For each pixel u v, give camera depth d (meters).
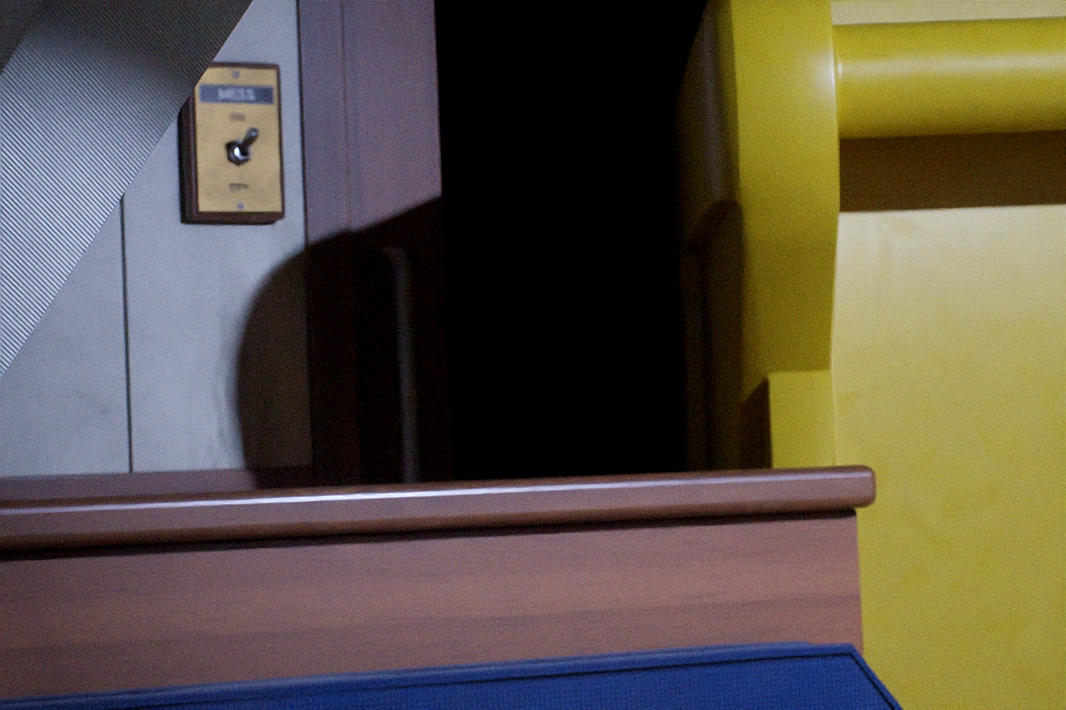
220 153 2.182
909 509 1.970
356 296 2.293
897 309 1.974
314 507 1.300
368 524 1.313
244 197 2.189
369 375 2.294
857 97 1.855
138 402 2.158
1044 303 1.979
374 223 2.304
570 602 1.374
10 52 0.292
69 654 1.257
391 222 2.311
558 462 5.722
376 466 2.292
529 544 1.365
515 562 1.361
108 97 0.304
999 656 1.970
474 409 5.987
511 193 5.841
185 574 1.284
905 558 1.969
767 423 1.964
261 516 1.288
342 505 1.306
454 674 1.292
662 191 5.233
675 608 1.401
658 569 1.397
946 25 1.873
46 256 0.302
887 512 1.969
